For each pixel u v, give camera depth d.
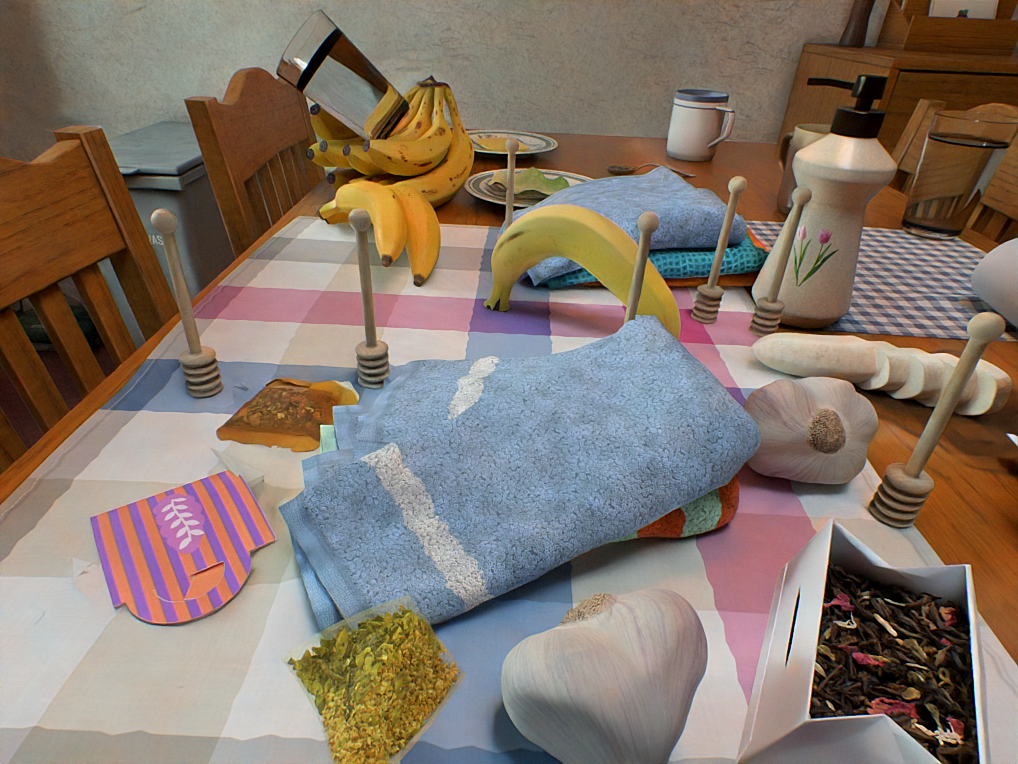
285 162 0.931
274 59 1.652
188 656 0.232
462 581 0.242
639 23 1.578
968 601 0.222
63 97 1.723
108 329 0.551
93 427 0.347
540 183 0.775
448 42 1.616
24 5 1.606
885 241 0.684
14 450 0.453
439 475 0.258
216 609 0.248
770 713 0.205
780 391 0.305
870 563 0.244
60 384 1.718
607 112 1.694
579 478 0.258
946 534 0.303
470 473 0.259
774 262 0.484
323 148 0.685
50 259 0.485
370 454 0.259
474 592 0.241
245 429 0.348
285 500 0.303
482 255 0.599
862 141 0.426
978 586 0.276
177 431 0.347
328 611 0.235
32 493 0.301
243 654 0.233
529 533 0.248
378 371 0.384
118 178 0.560
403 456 0.259
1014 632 0.257
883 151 0.430
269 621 0.242
